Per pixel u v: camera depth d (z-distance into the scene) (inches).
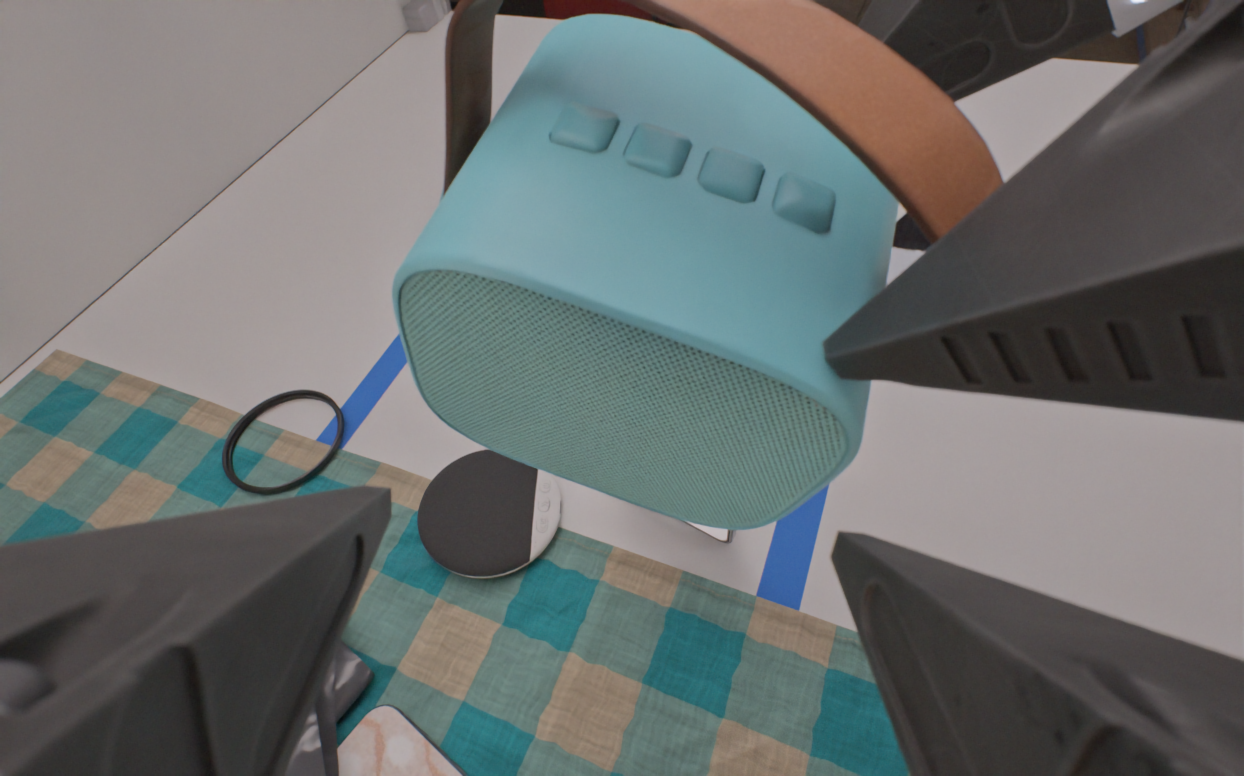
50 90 19.43
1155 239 2.39
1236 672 2.35
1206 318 2.43
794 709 12.23
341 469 16.68
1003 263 2.99
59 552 2.31
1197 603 12.62
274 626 2.36
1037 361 3.02
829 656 12.73
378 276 21.19
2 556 2.23
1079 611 2.85
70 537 2.47
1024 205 3.04
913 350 3.43
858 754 11.69
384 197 23.86
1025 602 2.89
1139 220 2.48
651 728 12.30
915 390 16.29
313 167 25.62
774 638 13.03
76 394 19.36
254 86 25.46
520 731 12.51
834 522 14.42
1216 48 2.62
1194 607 12.59
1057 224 2.82
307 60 27.39
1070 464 14.65
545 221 4.21
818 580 13.68
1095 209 2.68
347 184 24.64
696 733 12.17
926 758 2.82
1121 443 14.82
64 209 20.53
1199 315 2.44
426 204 23.31
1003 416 15.57
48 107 19.49
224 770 2.09
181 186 23.78
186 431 18.00
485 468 15.47
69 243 20.89
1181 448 14.59
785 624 13.17
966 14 4.96
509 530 14.41
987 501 14.33
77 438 18.30
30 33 18.66
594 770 11.98
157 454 17.62
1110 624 2.72
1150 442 14.76
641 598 13.82
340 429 17.13
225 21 23.77
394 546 15.19
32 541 2.39
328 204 23.97
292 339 19.84
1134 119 2.77
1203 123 2.42
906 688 3.03
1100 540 13.55
